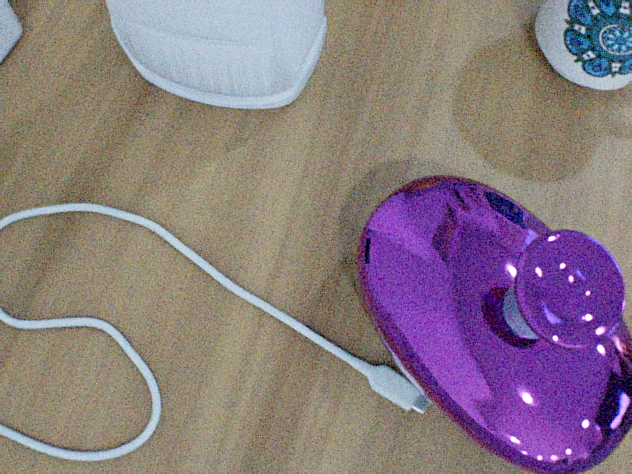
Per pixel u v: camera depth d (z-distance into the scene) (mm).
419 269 191
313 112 270
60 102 266
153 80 266
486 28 294
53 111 265
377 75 279
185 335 233
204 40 222
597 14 227
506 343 180
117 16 229
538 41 278
